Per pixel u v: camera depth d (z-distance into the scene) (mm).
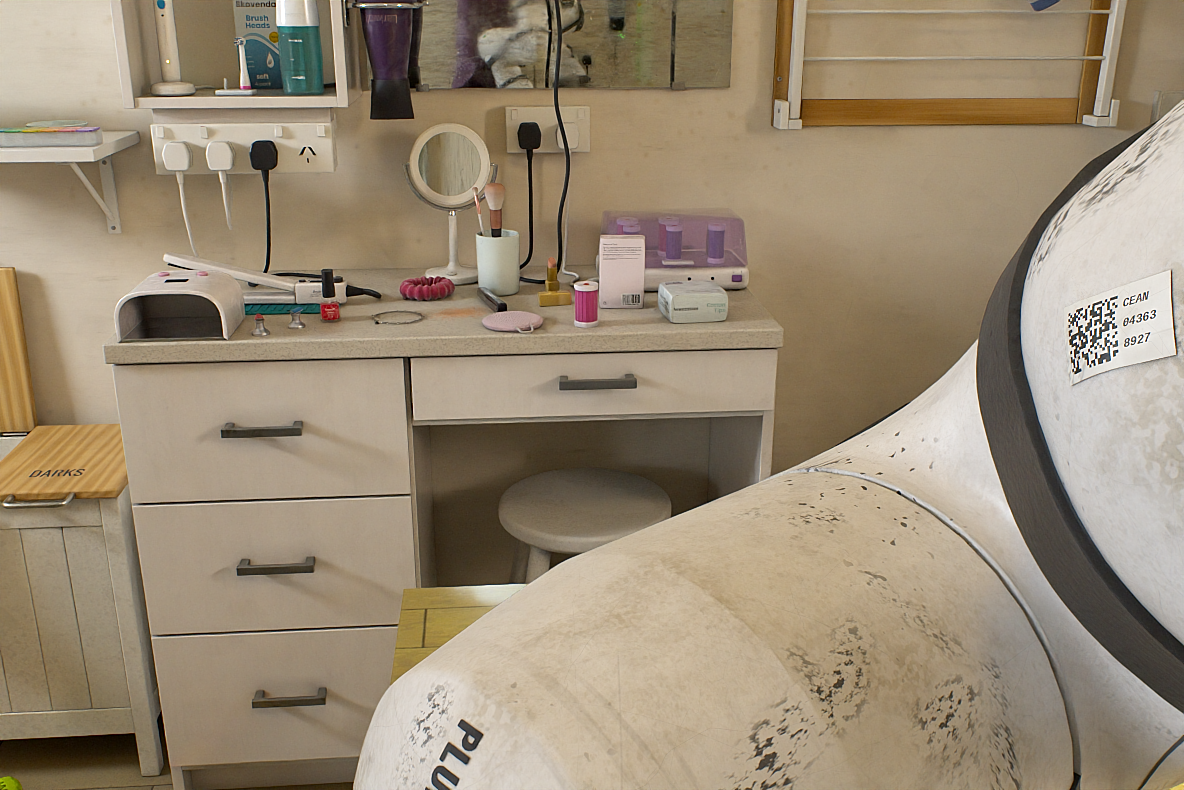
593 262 2048
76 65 1864
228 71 1879
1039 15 1973
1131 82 2026
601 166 1993
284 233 1983
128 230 1958
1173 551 155
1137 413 155
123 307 1581
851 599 219
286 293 1774
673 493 2214
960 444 253
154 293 1561
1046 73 2007
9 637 1841
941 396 265
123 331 1589
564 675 196
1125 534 163
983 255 2109
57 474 1809
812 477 265
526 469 2170
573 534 1810
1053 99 2012
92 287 1985
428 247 2013
